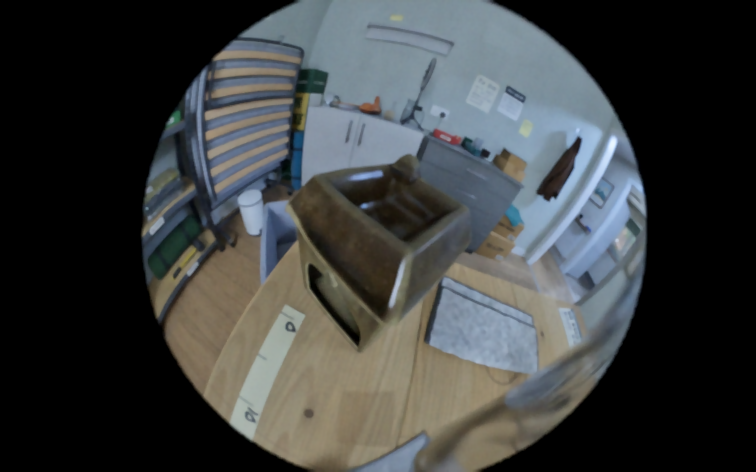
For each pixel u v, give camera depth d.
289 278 0.165
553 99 0.773
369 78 1.083
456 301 0.200
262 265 0.416
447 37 0.703
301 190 0.088
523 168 1.002
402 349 0.148
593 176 0.936
